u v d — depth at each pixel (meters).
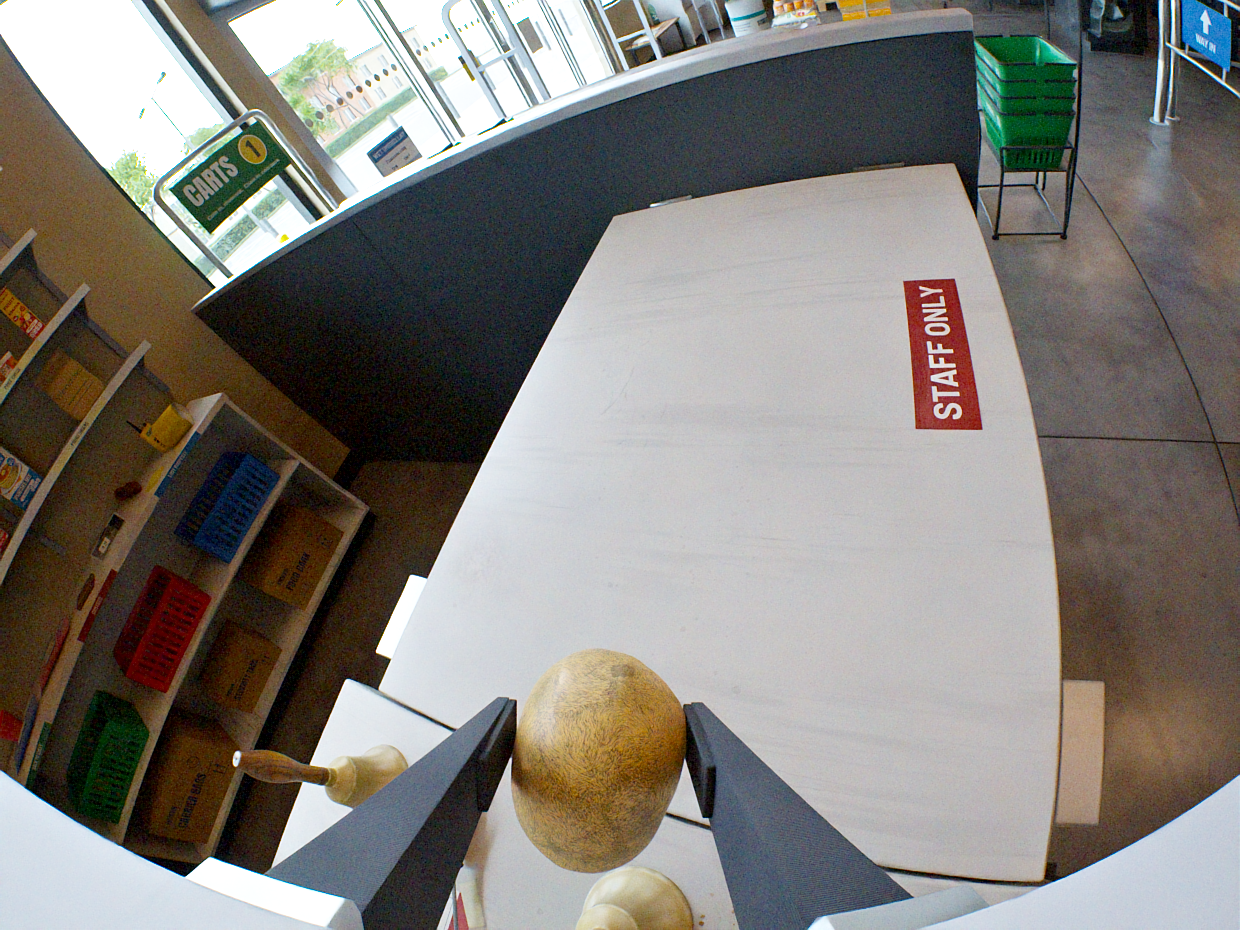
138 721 1.290
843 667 0.330
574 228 0.957
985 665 0.287
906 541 0.361
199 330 1.737
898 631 0.327
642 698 0.100
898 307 0.497
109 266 1.366
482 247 1.064
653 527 0.467
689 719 0.107
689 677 0.372
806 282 0.578
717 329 0.592
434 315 1.321
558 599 0.462
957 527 0.349
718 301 0.623
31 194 1.019
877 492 0.395
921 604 0.330
